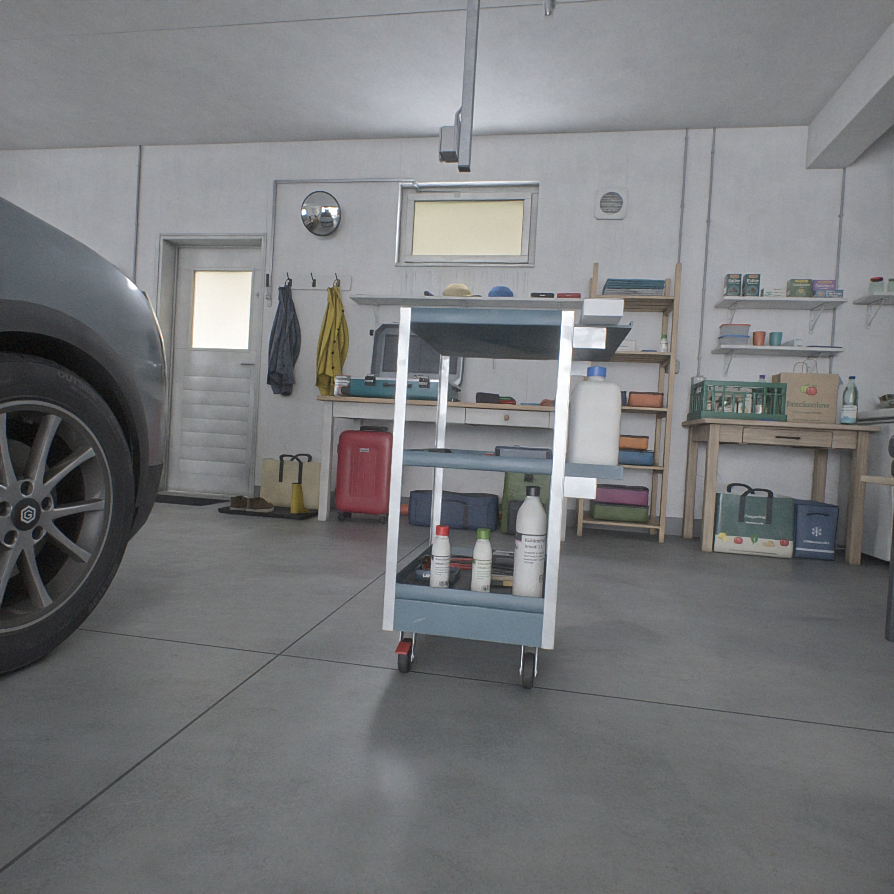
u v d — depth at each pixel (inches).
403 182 168.70
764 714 51.16
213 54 135.47
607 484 155.70
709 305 154.91
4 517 48.41
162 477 188.37
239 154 177.25
